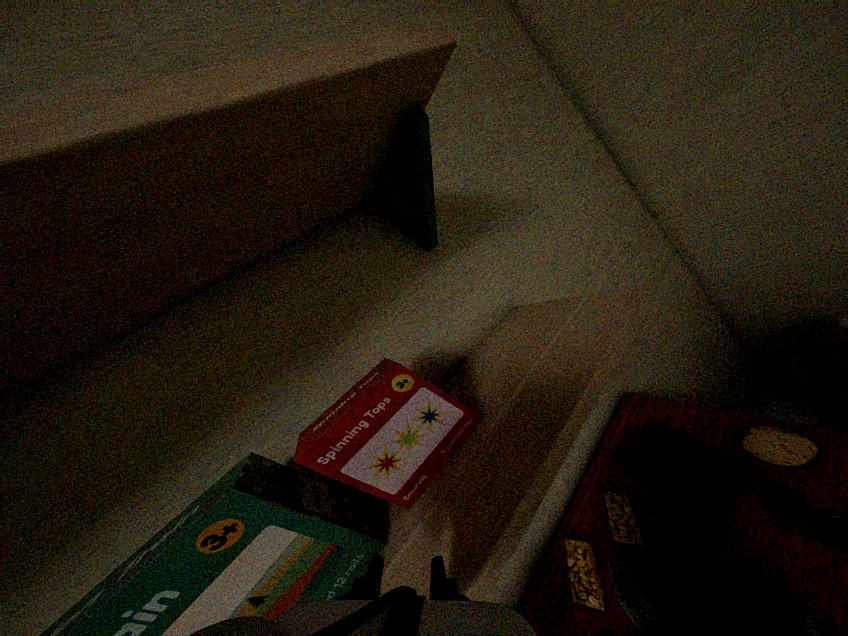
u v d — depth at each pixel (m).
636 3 0.486
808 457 0.343
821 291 0.730
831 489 0.319
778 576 0.293
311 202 0.261
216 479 0.269
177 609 0.156
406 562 0.193
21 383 0.206
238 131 0.137
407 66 0.179
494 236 0.481
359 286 0.357
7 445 0.212
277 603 0.179
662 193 0.724
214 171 0.149
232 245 0.233
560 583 0.400
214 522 0.169
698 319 0.863
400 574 0.188
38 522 0.215
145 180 0.127
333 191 0.272
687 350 0.802
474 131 0.483
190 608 0.159
